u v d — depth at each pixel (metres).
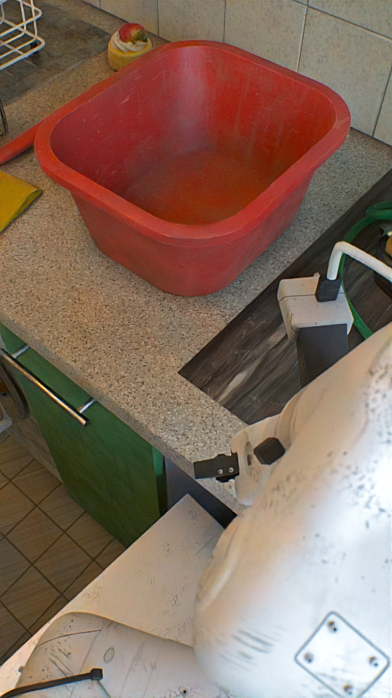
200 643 0.198
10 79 1.057
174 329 0.745
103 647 0.391
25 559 1.473
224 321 0.753
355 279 0.791
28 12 1.178
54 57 1.098
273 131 0.851
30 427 1.373
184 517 0.756
